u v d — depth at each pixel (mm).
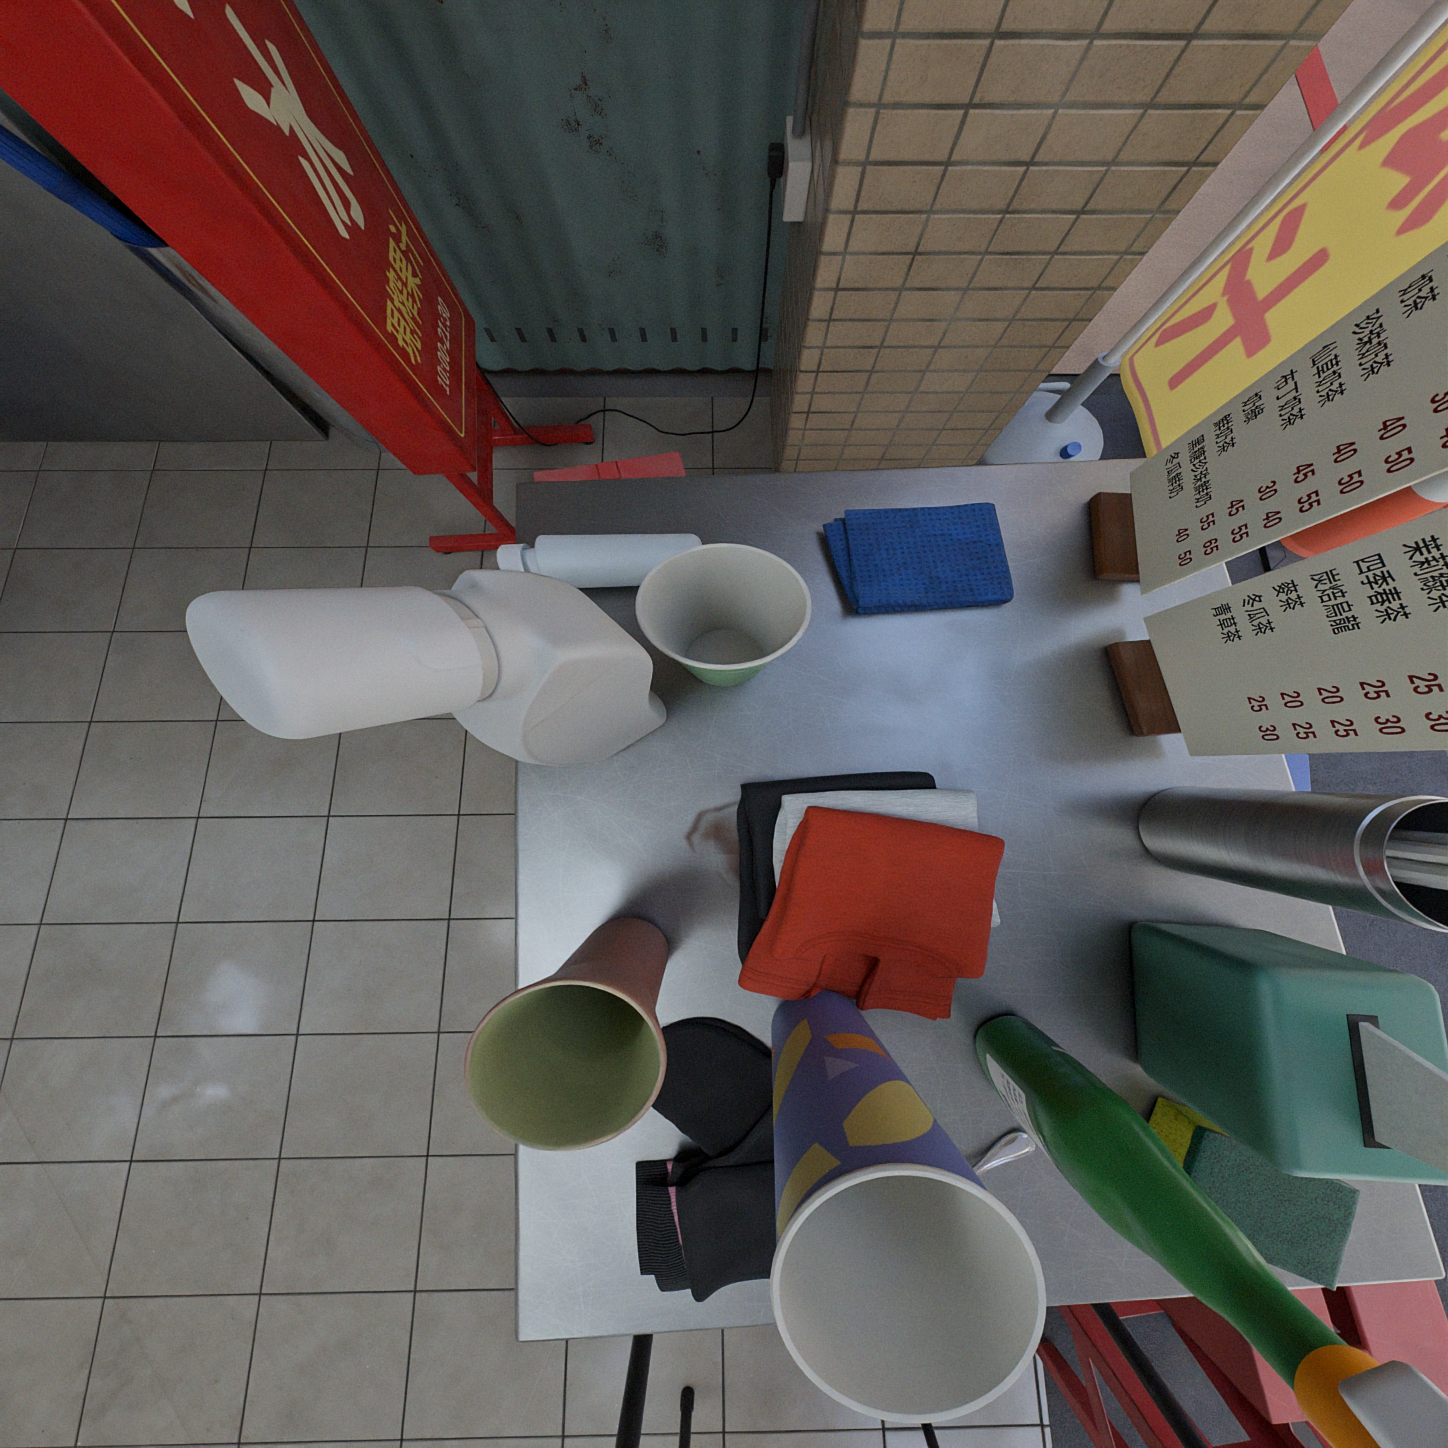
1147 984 299
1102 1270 283
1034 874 327
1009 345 732
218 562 1138
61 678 1081
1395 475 219
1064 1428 834
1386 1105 221
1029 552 374
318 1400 834
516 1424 830
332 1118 917
